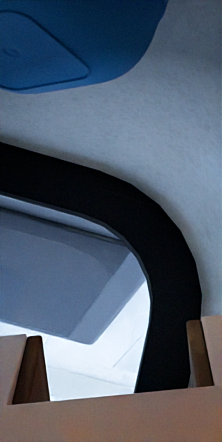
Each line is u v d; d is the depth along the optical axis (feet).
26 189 2.252
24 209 3.622
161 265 2.275
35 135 2.204
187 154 2.080
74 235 3.704
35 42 1.583
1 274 4.212
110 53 1.596
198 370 0.464
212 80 1.847
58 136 2.188
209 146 2.007
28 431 0.238
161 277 2.269
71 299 4.317
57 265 4.000
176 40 1.789
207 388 0.250
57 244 3.811
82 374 5.679
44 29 1.544
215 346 0.480
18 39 1.585
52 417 0.244
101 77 1.645
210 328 0.505
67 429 0.237
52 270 4.059
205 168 2.066
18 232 3.781
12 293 4.394
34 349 0.507
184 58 1.828
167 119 2.020
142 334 4.867
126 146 2.162
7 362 0.488
